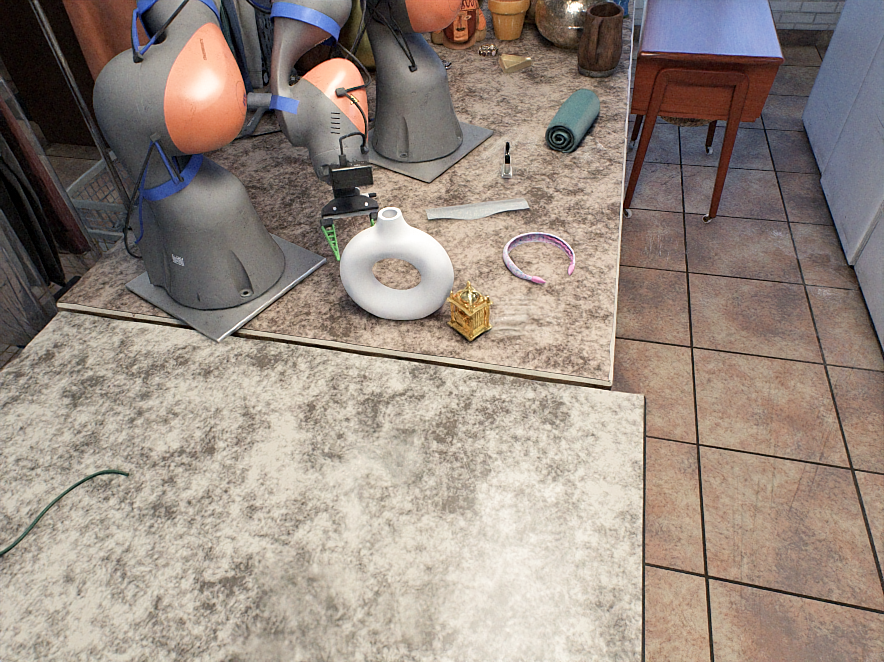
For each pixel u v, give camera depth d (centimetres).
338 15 107.1
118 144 103.8
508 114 178.7
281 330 119.7
